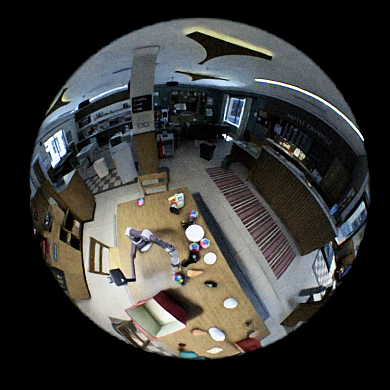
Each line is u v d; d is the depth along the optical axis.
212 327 0.261
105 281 0.683
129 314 0.158
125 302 0.562
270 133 3.263
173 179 2.435
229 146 4.182
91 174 2.250
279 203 1.808
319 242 0.810
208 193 2.251
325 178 1.455
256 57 0.479
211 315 0.366
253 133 3.816
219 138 4.191
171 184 2.319
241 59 0.725
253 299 0.807
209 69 1.646
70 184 0.778
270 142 3.187
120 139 2.215
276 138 3.183
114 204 1.745
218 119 6.191
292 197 1.486
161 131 2.821
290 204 1.546
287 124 2.458
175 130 3.038
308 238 1.099
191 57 0.932
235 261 1.323
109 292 0.565
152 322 0.206
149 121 1.458
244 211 2.005
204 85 4.210
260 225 1.795
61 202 0.618
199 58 0.978
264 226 1.780
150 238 0.491
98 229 1.283
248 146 2.541
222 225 1.770
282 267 1.136
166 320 0.271
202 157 3.198
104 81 0.817
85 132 2.812
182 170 2.696
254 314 0.312
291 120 2.232
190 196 1.180
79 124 2.163
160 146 2.040
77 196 0.960
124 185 2.135
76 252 0.606
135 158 2.948
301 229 1.286
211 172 2.752
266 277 1.069
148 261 0.656
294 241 1.466
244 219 1.876
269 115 2.874
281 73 0.594
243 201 2.185
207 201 2.103
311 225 1.064
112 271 0.251
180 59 1.009
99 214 1.496
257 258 1.342
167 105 4.553
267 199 2.113
